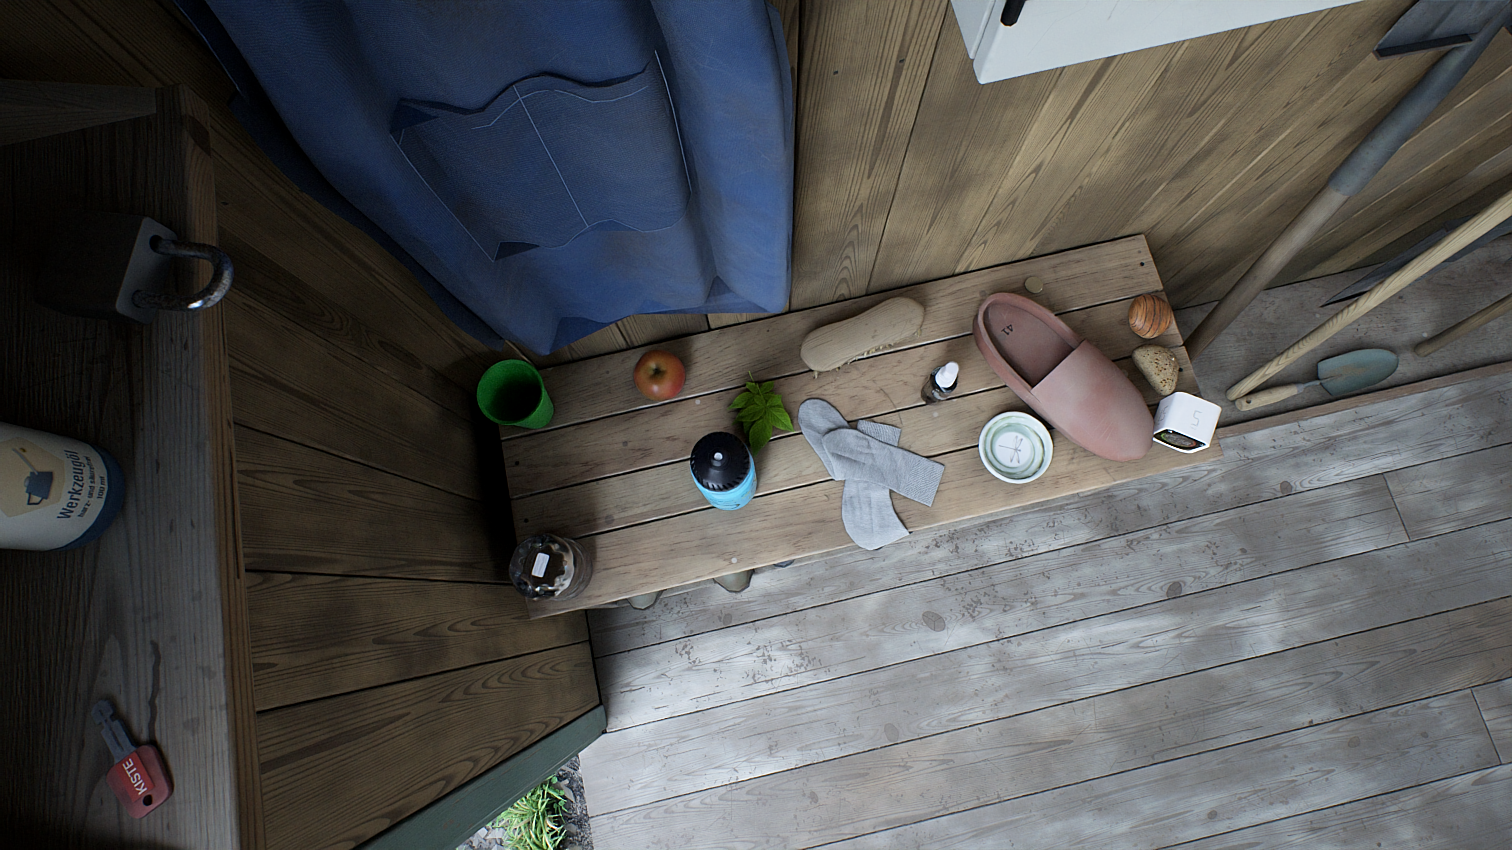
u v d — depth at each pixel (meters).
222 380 0.381
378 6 0.390
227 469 0.370
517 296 0.714
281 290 0.678
